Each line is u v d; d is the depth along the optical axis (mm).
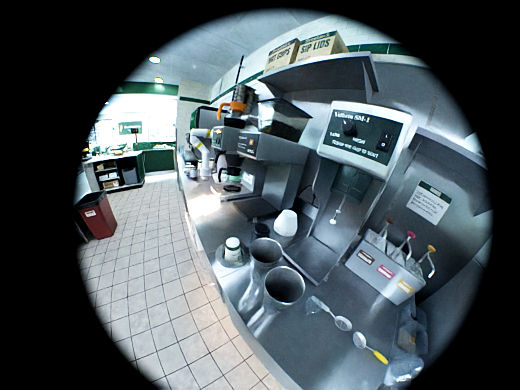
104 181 1444
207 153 1152
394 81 353
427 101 285
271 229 741
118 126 2995
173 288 938
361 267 550
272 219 836
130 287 711
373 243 507
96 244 756
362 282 536
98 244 776
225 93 1653
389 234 627
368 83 393
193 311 849
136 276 827
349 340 298
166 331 608
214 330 783
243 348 730
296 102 836
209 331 761
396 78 337
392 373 179
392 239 617
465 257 296
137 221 1394
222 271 435
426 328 274
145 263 989
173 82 1575
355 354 256
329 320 360
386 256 455
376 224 677
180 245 1393
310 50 391
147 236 1278
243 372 568
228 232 625
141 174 2141
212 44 723
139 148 4552
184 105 1925
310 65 428
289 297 346
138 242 1142
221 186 987
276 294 390
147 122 4146
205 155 1148
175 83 1645
